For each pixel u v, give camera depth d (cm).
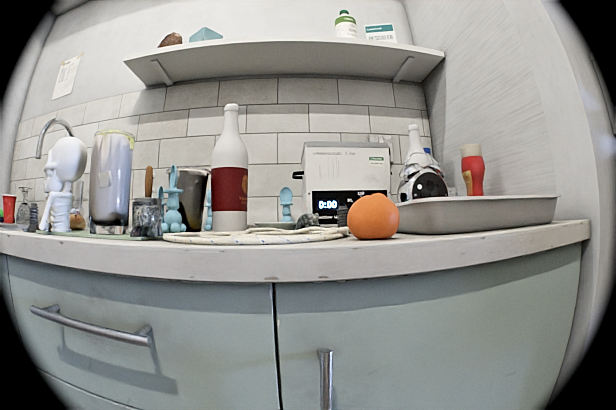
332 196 60.8
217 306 26.7
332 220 60.3
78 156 32.6
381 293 27.9
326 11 95.3
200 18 91.8
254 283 27.2
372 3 97.3
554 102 36.2
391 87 93.0
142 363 25.3
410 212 37.5
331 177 61.2
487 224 31.8
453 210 31.4
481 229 32.0
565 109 33.6
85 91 86.1
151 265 24.7
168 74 82.5
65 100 85.1
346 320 27.4
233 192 56.0
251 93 89.4
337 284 27.7
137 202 40.6
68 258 23.8
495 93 55.0
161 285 26.4
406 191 57.0
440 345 27.8
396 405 26.8
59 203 30.2
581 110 29.4
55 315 20.9
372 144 62.4
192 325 26.3
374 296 27.8
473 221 31.7
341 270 25.9
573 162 33.4
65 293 25.1
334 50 77.1
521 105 46.4
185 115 87.3
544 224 32.4
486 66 56.4
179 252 25.0
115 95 86.9
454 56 70.4
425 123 92.7
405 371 27.3
